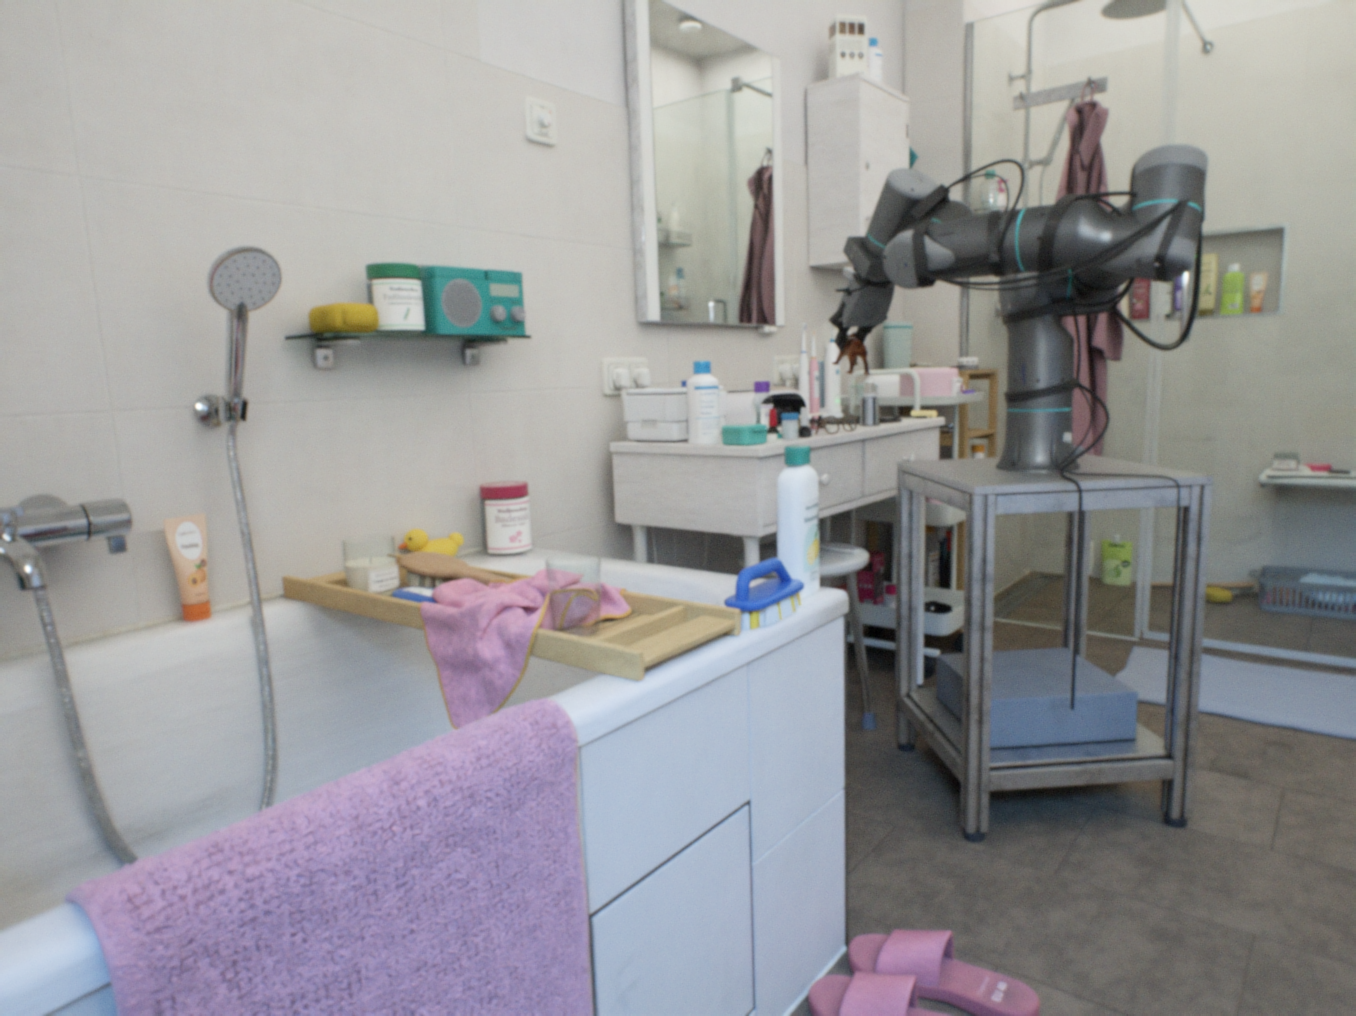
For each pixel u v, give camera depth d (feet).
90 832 3.611
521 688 5.061
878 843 5.538
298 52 4.410
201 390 4.160
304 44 4.431
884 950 4.256
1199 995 4.127
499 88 5.414
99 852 3.625
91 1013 1.763
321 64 4.509
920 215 5.189
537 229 5.739
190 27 4.009
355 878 2.131
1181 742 5.491
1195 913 4.734
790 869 4.021
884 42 9.474
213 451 4.223
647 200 6.422
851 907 4.889
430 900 2.318
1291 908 4.749
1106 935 4.579
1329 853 5.255
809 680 4.035
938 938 4.171
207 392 4.182
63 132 3.655
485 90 5.332
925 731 6.217
